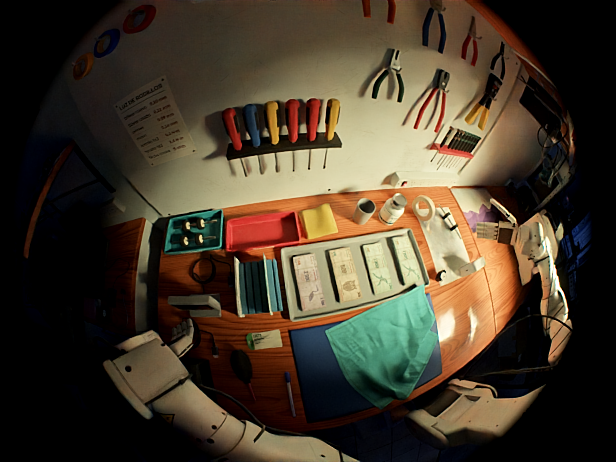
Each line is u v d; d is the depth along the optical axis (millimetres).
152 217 569
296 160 457
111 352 104
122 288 410
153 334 209
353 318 429
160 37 106
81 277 378
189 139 327
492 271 462
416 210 568
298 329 419
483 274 462
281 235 541
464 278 463
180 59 166
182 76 198
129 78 143
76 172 240
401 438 536
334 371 363
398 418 473
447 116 329
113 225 525
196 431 73
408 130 388
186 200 509
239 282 451
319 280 473
